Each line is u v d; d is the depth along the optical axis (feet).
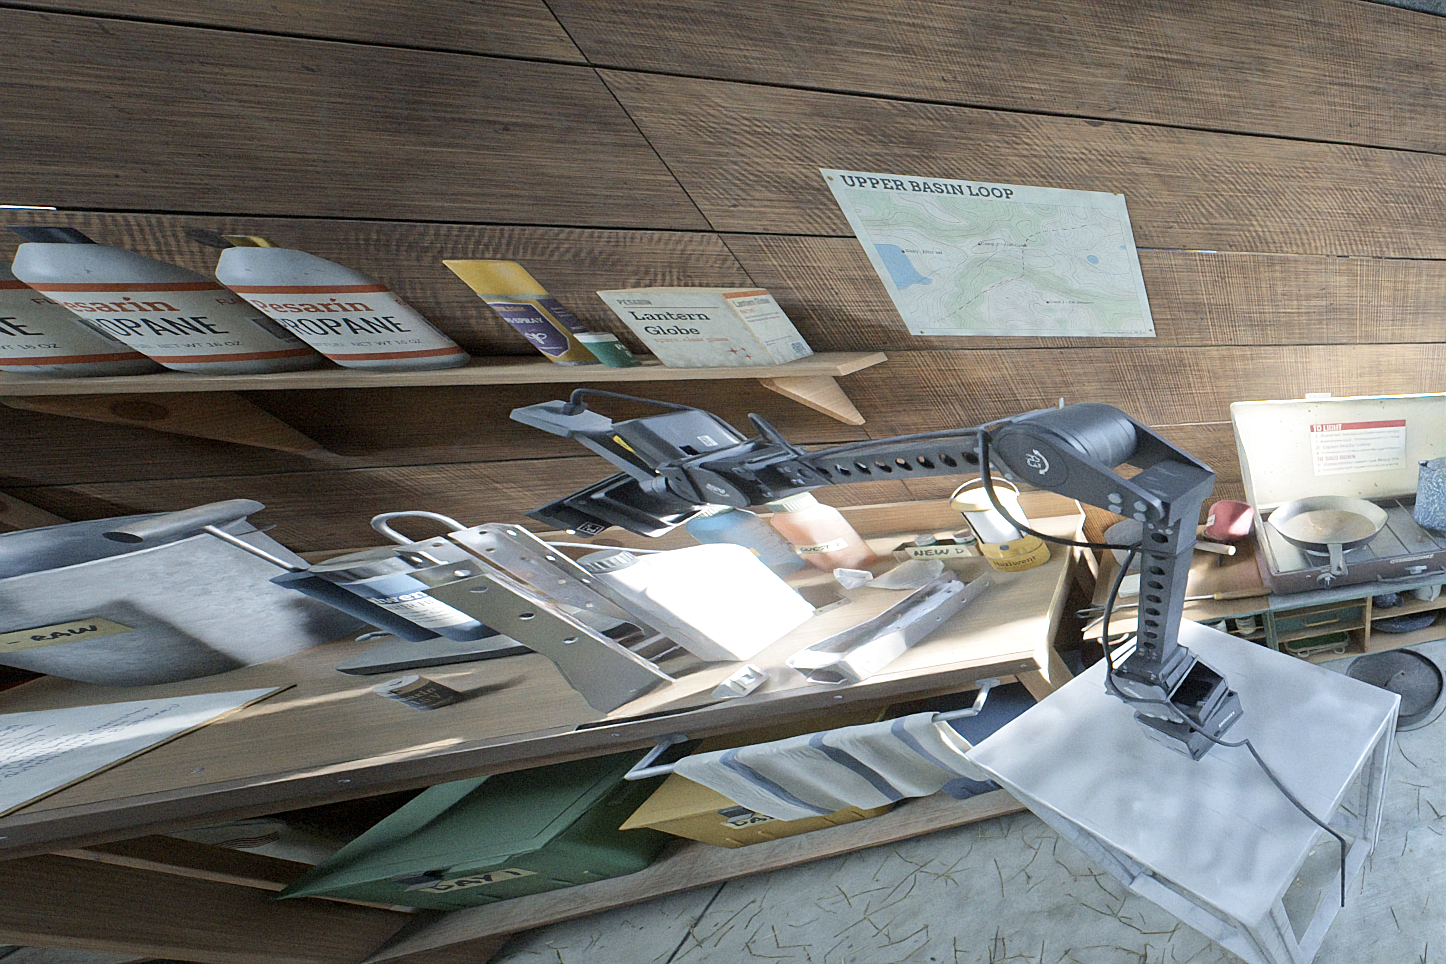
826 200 2.536
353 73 1.943
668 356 2.408
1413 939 3.517
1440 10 2.723
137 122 1.884
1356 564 3.386
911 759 2.654
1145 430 1.316
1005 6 2.292
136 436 2.399
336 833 3.200
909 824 3.601
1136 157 2.771
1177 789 1.979
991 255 2.867
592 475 3.016
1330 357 3.874
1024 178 2.695
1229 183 2.967
